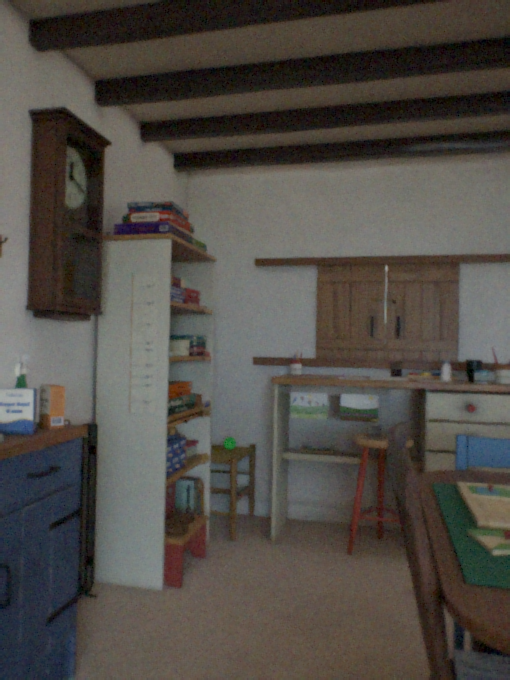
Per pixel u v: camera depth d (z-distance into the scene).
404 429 1.142
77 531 1.728
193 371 2.986
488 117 2.719
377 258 3.222
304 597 2.308
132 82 2.375
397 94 2.493
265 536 3.040
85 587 2.286
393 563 2.694
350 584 2.444
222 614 2.147
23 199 1.959
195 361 2.984
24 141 1.959
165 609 2.178
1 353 1.860
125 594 2.301
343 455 3.160
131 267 2.403
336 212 3.335
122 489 2.393
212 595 2.308
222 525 3.210
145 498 2.366
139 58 2.226
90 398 2.429
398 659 1.861
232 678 1.735
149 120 2.841
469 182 3.153
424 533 0.750
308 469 3.346
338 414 3.309
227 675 1.750
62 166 1.961
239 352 3.466
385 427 3.241
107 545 2.406
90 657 1.835
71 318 2.081
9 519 1.402
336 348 3.281
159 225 2.408
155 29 1.866
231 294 3.486
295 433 3.370
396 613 2.185
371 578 2.513
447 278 3.135
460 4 1.836
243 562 2.668
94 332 2.453
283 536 3.046
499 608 0.690
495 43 2.024
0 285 1.849
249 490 3.372
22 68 1.941
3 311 1.866
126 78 2.382
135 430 2.384
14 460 1.417
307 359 3.310
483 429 2.701
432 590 0.745
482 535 0.921
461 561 0.827
